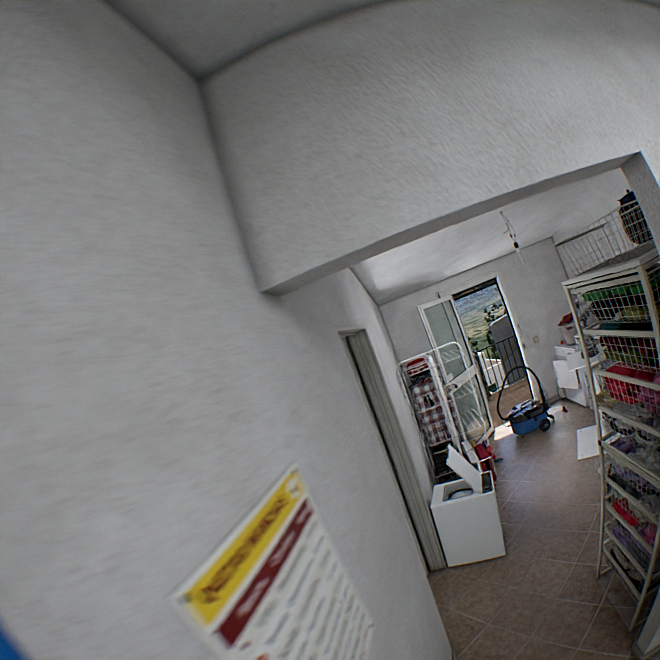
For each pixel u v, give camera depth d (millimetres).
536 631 784
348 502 574
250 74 603
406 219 512
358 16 533
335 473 576
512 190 462
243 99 604
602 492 932
